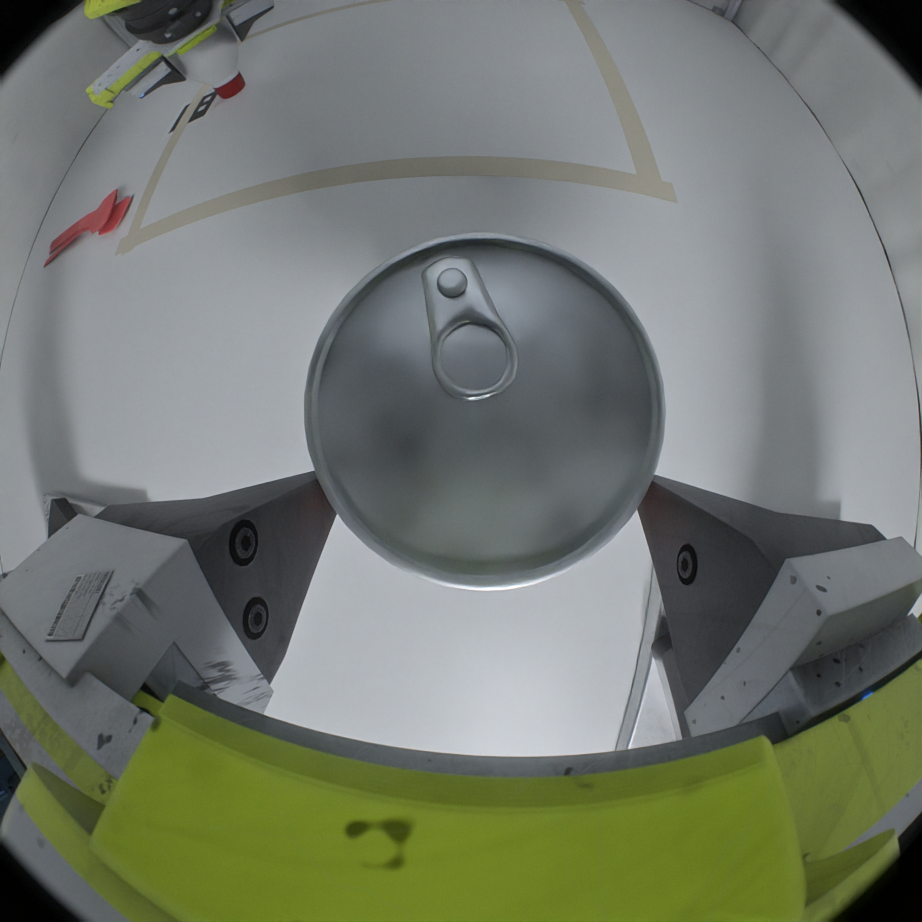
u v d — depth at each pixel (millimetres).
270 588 63
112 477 205
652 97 182
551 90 187
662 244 184
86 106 176
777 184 176
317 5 202
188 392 200
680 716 153
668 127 182
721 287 182
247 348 198
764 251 179
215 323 200
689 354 184
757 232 179
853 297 172
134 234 206
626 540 186
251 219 199
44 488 213
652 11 177
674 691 153
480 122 190
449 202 191
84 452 208
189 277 201
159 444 202
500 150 190
